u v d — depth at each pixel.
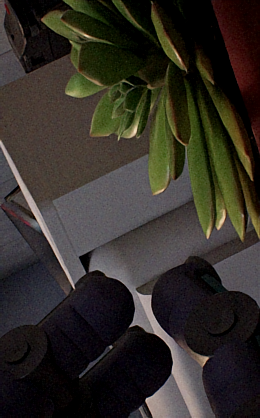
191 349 0.164
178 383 0.295
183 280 0.175
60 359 0.168
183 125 0.202
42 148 0.298
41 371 0.166
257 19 0.201
